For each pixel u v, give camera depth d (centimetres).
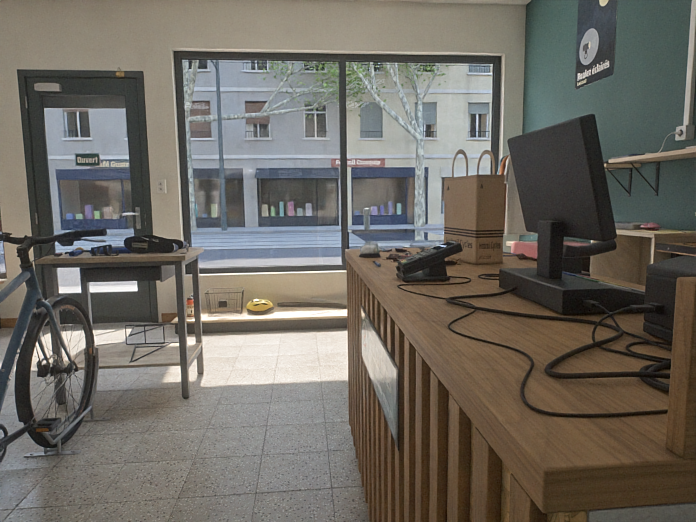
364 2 463.5
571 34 399.5
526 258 180.2
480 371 62.9
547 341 75.8
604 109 358.5
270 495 193.9
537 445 43.7
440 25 472.7
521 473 44.2
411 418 94.5
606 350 70.9
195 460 221.0
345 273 492.6
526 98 481.6
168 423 258.7
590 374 58.4
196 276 324.2
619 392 55.5
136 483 203.4
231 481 204.0
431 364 75.1
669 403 42.4
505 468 52.9
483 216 165.8
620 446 43.4
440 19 472.0
